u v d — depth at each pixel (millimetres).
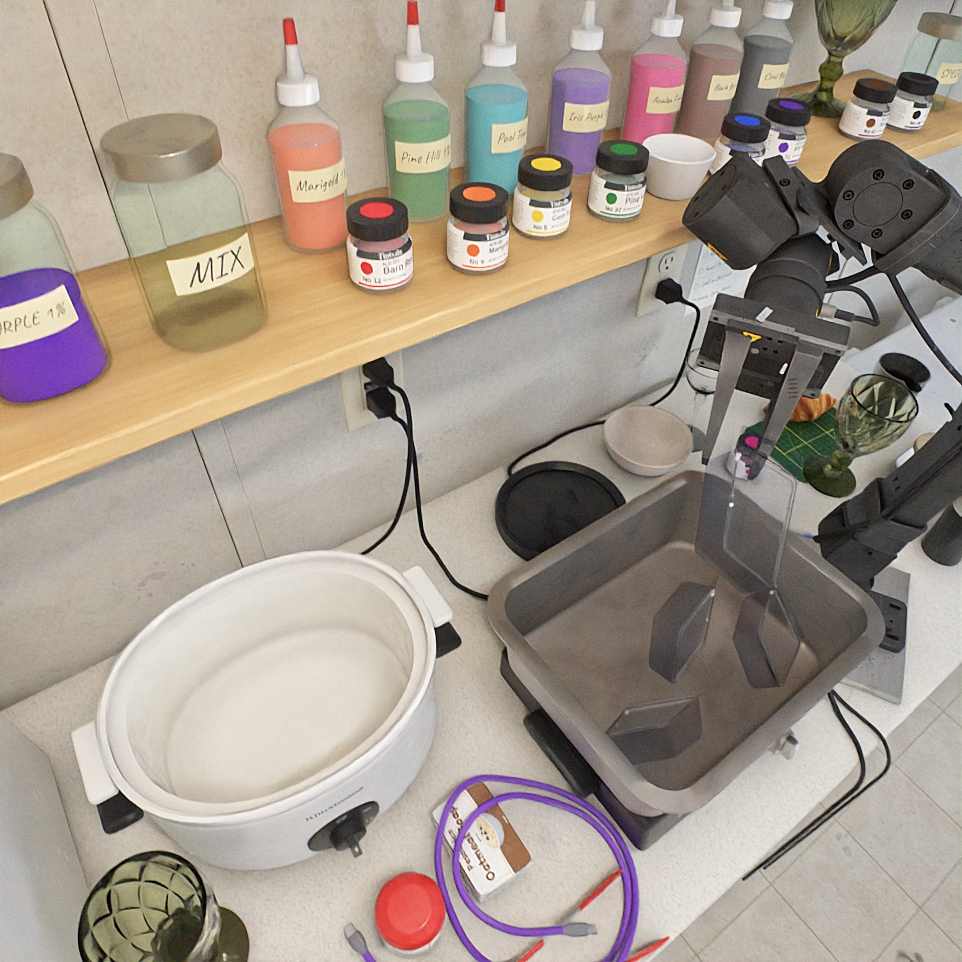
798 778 731
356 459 871
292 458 806
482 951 618
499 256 542
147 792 549
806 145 759
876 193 497
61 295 401
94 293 520
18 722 747
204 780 667
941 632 858
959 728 1707
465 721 767
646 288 994
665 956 1367
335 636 774
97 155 495
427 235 590
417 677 627
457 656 821
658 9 705
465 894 627
